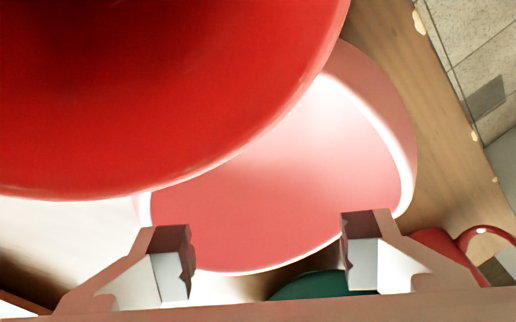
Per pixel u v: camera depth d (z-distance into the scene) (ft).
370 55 0.789
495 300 0.281
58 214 0.789
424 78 0.874
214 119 0.404
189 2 0.484
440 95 0.924
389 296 0.296
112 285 0.381
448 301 0.284
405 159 0.553
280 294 1.112
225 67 0.422
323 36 0.345
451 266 0.350
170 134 0.409
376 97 0.527
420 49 0.820
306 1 0.353
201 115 0.412
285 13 0.375
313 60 0.356
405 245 0.384
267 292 1.223
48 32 0.475
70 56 0.463
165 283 0.430
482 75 4.627
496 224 1.432
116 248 0.898
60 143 0.385
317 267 1.225
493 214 1.376
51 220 0.792
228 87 0.412
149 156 0.397
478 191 1.248
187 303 1.123
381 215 0.432
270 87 0.384
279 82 0.379
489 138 5.446
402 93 0.881
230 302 1.191
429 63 0.852
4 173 0.341
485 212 1.349
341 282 1.098
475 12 4.022
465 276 0.338
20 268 0.845
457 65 4.401
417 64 0.843
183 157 0.395
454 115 0.984
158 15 0.501
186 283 0.434
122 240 0.889
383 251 0.398
